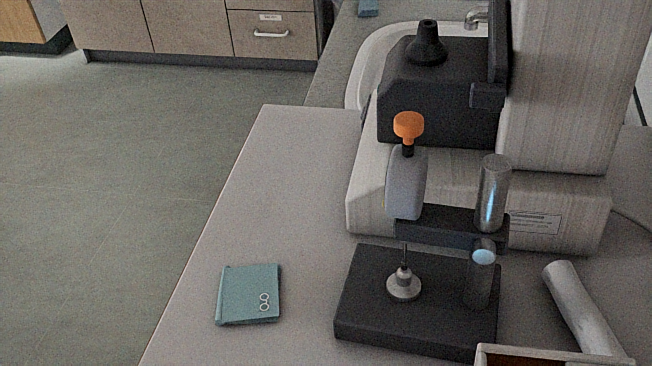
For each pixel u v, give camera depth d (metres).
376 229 0.645
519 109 0.552
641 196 0.684
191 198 2.088
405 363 0.544
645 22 0.482
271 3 2.430
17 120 2.508
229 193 0.729
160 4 2.529
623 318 0.567
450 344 0.523
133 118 2.472
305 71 2.663
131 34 2.653
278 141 0.800
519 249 0.626
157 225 1.998
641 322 0.563
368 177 0.626
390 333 0.535
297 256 0.647
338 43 1.275
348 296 0.566
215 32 2.566
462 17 1.327
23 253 1.940
